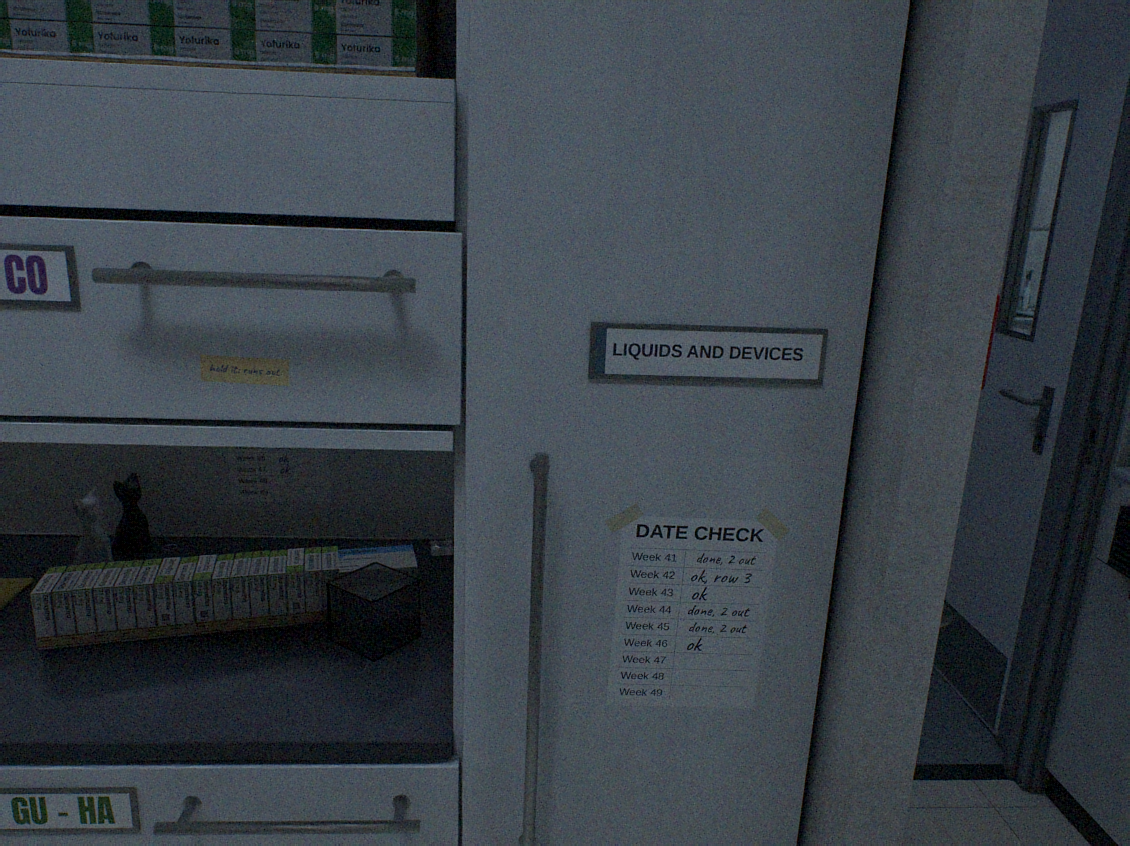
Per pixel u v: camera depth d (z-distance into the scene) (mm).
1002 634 2486
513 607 794
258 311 705
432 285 708
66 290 689
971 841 2096
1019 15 599
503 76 669
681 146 691
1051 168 5504
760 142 694
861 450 766
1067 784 2158
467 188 692
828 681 831
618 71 673
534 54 666
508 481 760
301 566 1035
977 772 2349
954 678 2742
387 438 743
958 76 612
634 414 750
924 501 696
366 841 854
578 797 854
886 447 715
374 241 696
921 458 685
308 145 675
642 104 681
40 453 1237
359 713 868
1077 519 2090
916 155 673
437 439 746
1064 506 2122
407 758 831
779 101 686
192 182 677
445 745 829
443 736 836
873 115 693
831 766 819
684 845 878
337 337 715
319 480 1272
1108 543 2030
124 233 683
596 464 761
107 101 658
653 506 774
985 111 615
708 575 796
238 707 870
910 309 678
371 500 1285
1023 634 2366
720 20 667
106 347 706
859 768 762
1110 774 2007
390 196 689
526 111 677
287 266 697
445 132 678
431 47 807
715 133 690
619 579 792
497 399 739
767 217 711
